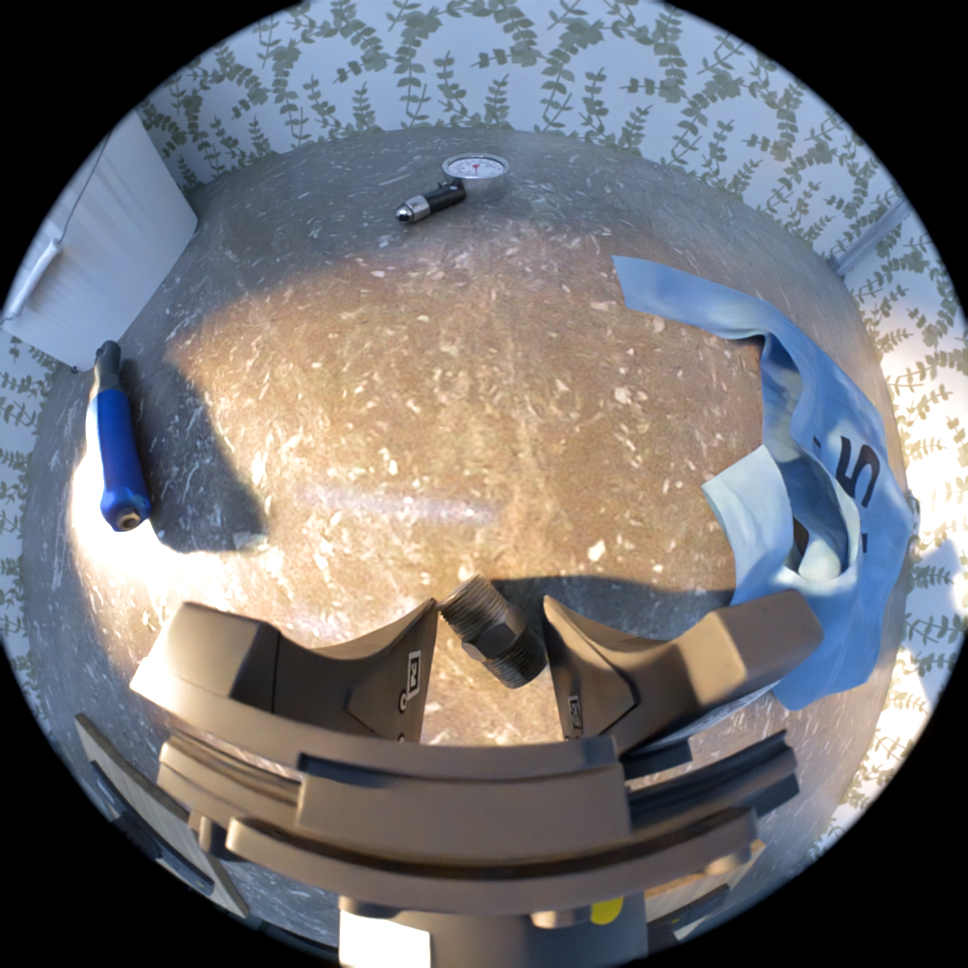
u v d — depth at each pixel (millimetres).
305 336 175
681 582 151
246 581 146
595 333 179
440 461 161
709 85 103
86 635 121
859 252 176
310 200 210
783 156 140
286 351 173
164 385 169
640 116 187
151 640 131
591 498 159
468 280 185
